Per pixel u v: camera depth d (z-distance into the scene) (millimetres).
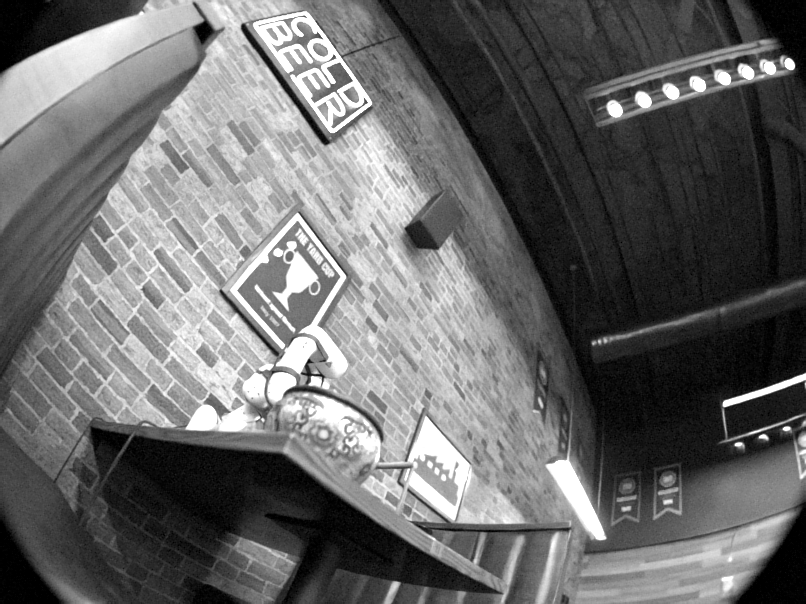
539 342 5241
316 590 623
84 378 1131
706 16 2650
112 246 1338
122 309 1330
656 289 5424
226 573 1320
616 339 4988
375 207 2907
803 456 3747
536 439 4428
